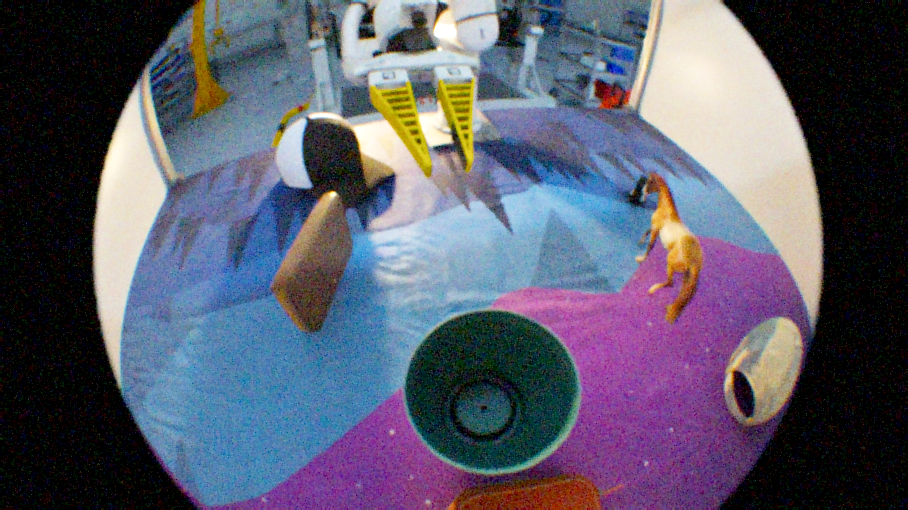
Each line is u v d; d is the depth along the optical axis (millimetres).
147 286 411
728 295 450
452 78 288
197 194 606
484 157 693
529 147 736
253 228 526
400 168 654
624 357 383
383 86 275
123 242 387
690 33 607
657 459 280
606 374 367
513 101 2194
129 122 345
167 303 395
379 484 273
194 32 2193
